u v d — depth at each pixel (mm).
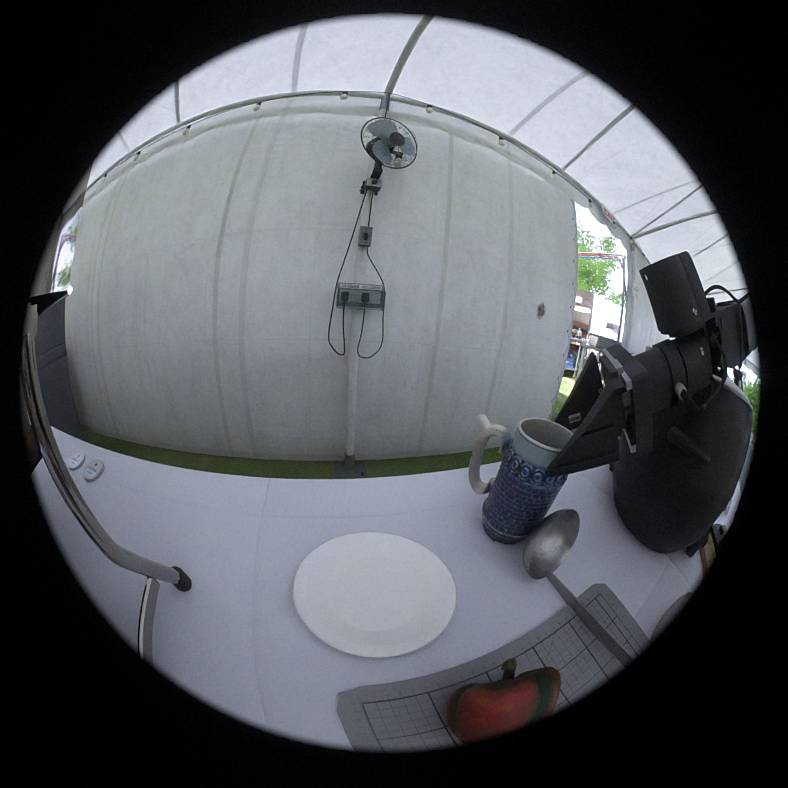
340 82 570
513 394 1688
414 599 161
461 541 239
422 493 319
